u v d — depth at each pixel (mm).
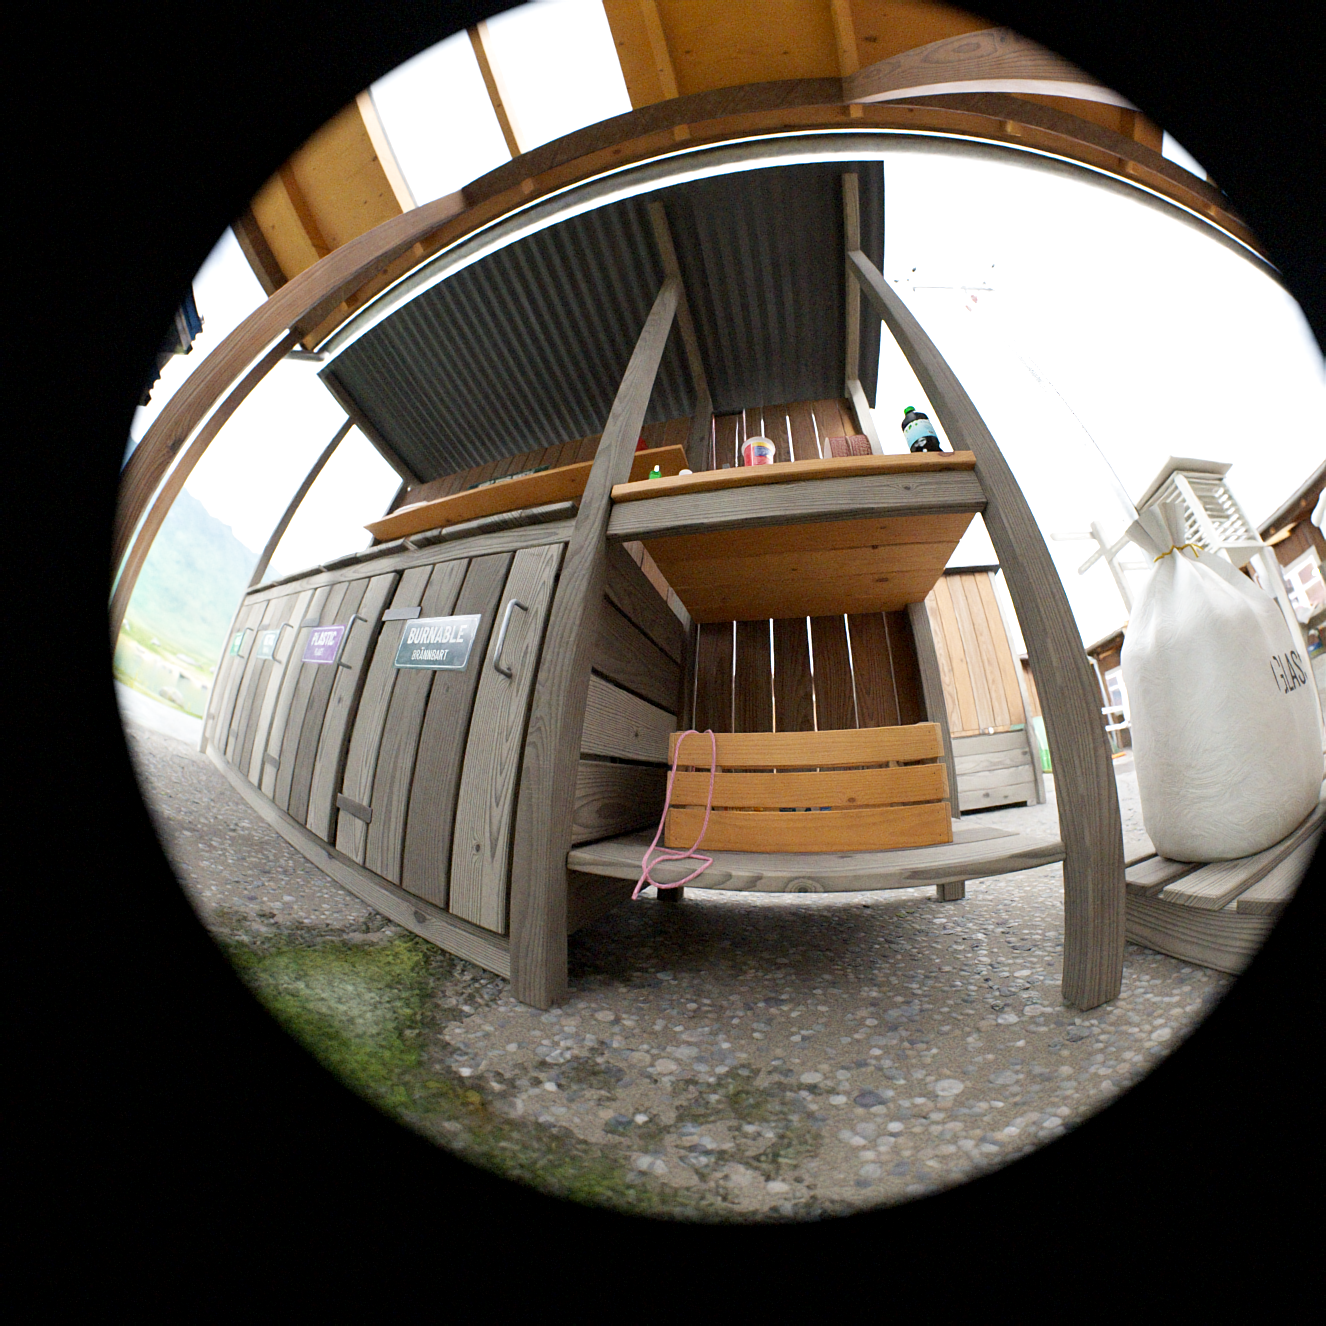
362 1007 171
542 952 340
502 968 359
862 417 1452
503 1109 124
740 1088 208
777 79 623
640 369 871
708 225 1118
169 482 518
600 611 617
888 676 1035
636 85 627
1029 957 367
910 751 542
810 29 437
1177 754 332
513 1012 282
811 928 648
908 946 512
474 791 466
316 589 835
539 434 1942
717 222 1100
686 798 569
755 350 1562
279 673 694
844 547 820
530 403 1778
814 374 1661
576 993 362
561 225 1064
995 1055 190
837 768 949
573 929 431
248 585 1025
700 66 581
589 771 560
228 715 691
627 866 419
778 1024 325
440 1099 104
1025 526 490
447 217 776
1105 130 403
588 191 957
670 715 966
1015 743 2070
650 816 767
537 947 343
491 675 552
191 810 283
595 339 1508
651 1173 90
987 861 349
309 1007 117
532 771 454
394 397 1613
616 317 1424
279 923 214
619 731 679
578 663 538
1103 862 279
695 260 1238
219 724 688
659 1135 137
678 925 665
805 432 1546
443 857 423
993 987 318
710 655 1162
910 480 587
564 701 495
